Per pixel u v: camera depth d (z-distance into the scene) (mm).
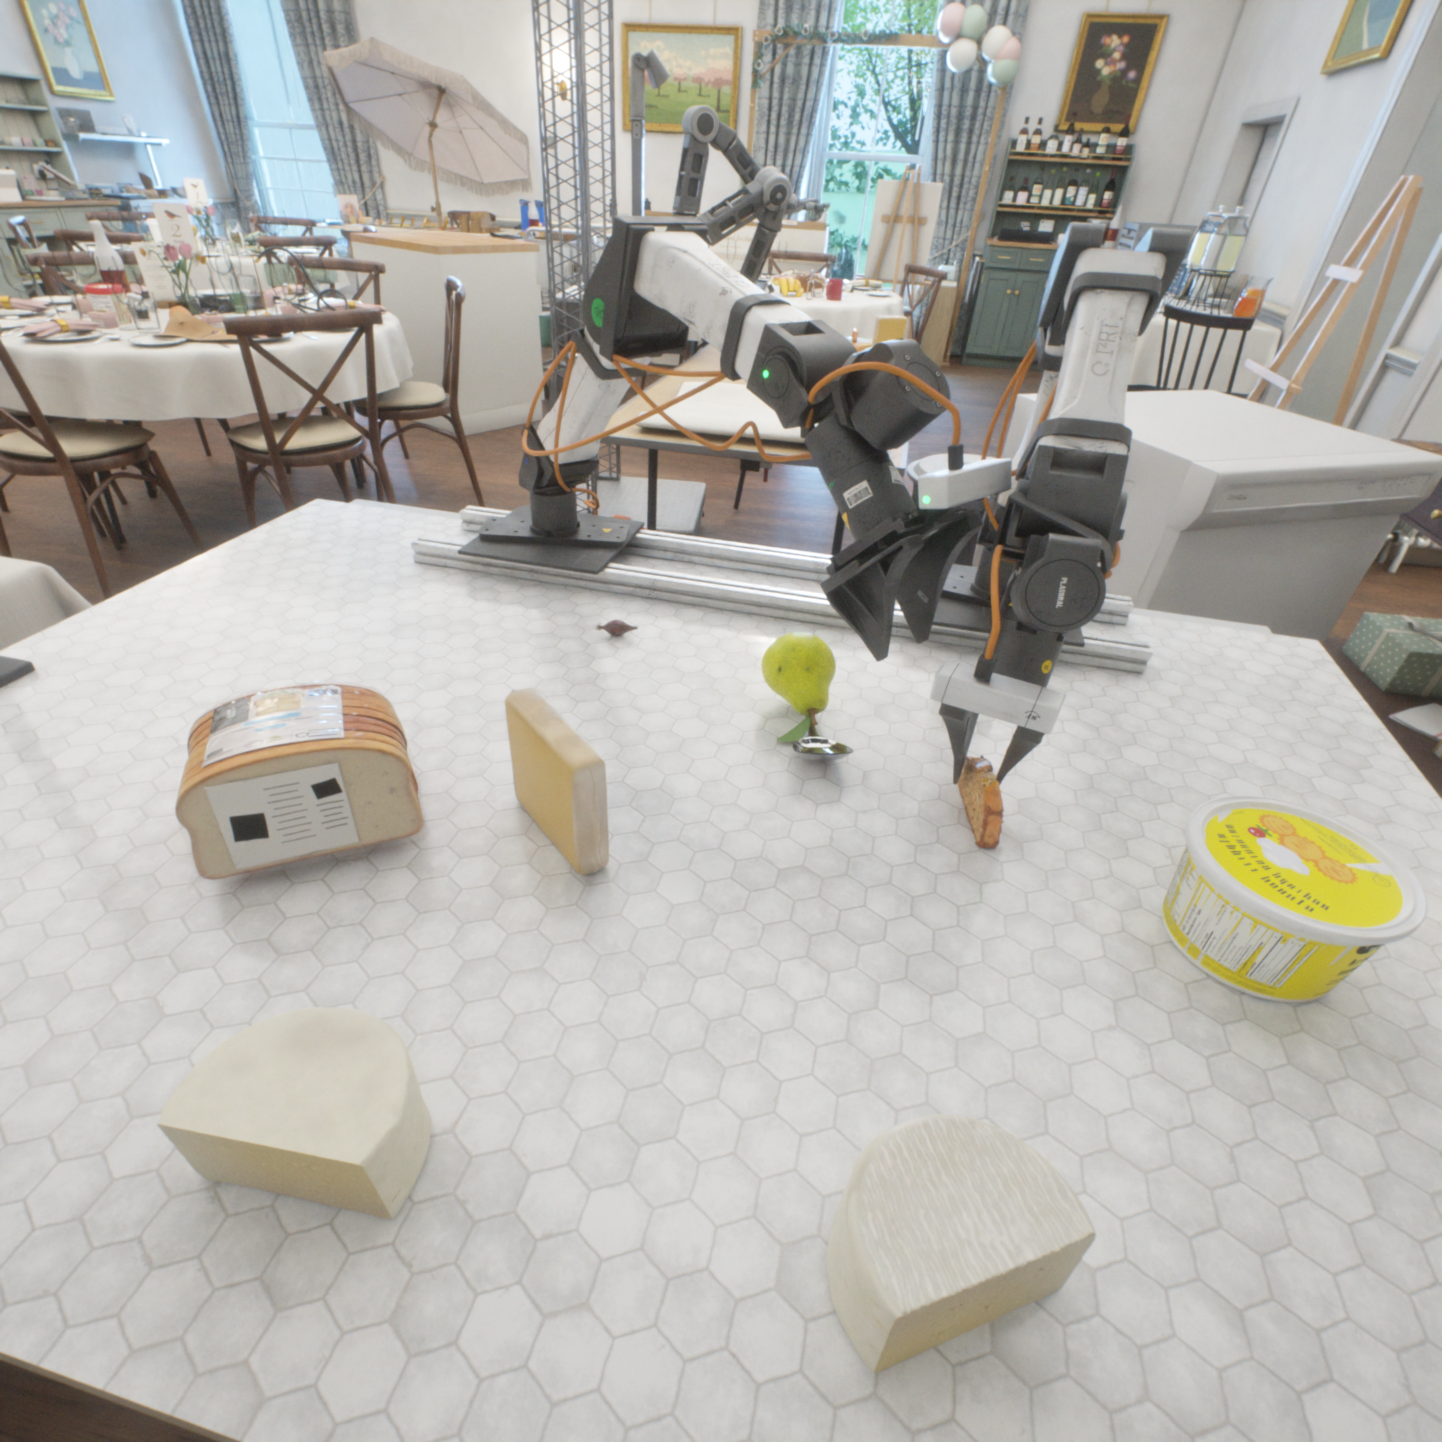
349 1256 412
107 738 757
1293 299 4208
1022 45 6146
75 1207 424
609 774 750
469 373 4367
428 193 7611
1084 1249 388
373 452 2795
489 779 735
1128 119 6166
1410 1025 562
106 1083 481
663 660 929
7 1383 997
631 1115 481
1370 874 560
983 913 629
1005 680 594
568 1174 451
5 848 634
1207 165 5932
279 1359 375
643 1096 491
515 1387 371
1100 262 640
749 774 760
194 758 592
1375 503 1687
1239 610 1805
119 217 5261
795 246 5371
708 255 735
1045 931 617
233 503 3485
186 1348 377
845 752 767
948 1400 375
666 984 559
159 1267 404
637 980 561
